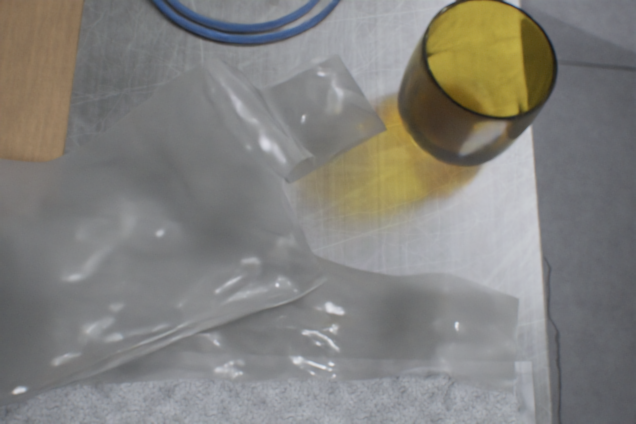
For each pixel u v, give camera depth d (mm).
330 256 516
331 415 480
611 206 1476
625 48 1592
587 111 1533
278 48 558
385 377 492
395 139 547
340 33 568
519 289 524
